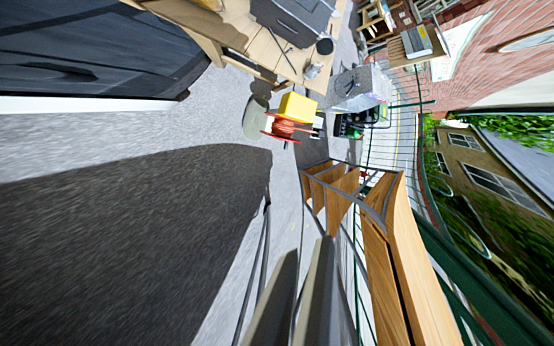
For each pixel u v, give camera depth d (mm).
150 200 588
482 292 947
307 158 1225
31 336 547
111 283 580
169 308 647
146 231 593
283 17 346
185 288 659
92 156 549
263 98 942
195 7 279
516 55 2219
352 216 1561
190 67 564
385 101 1109
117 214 567
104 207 558
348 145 1778
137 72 491
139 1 249
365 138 2167
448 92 3777
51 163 532
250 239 770
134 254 589
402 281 444
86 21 498
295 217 965
